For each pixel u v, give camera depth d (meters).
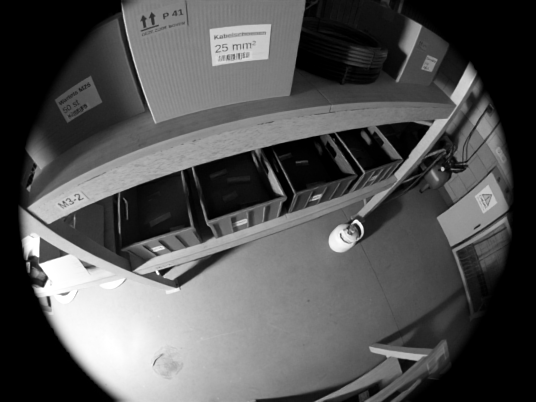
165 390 1.017
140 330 1.243
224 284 1.499
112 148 0.339
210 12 0.221
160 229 0.941
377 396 0.559
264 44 0.305
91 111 0.309
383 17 0.443
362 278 1.569
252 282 1.522
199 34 0.251
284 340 1.323
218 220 0.785
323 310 1.441
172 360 1.166
